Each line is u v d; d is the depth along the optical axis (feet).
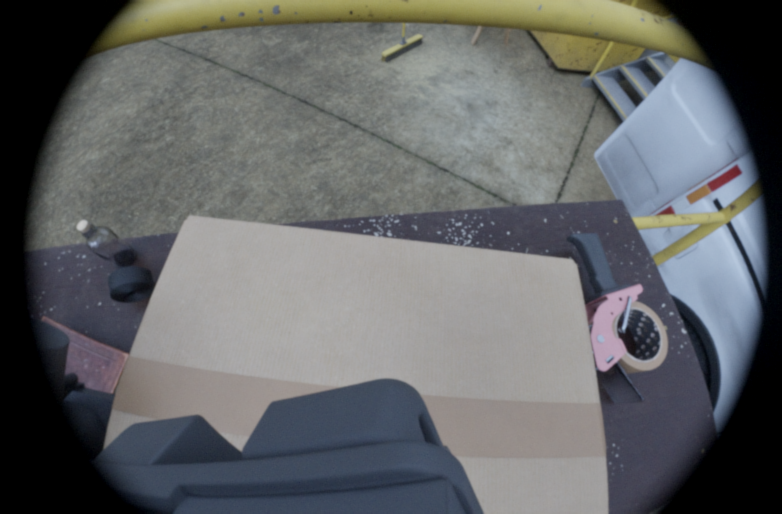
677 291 4.502
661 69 9.308
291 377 0.557
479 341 0.622
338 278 0.658
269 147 7.988
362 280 0.661
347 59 10.032
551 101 9.995
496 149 8.658
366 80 9.573
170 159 7.576
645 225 2.776
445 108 9.265
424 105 9.242
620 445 1.288
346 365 0.576
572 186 8.301
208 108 8.511
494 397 0.573
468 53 10.848
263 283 0.637
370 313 0.628
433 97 9.457
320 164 7.864
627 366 1.302
